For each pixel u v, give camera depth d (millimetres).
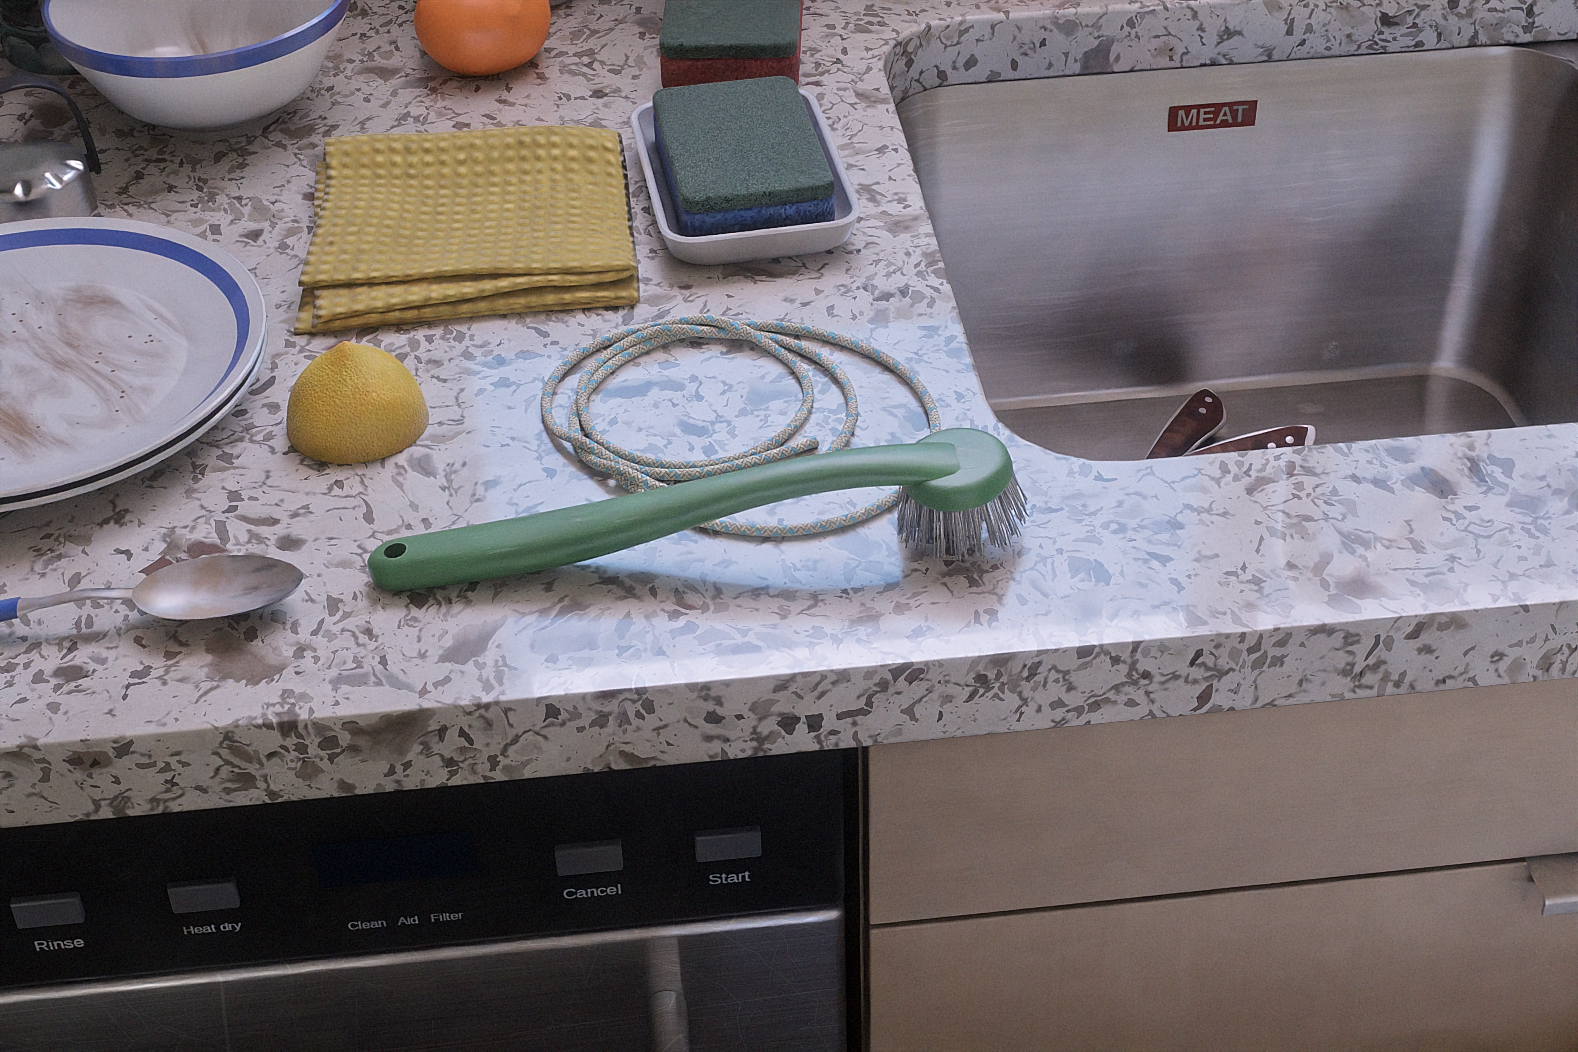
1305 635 858
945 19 1252
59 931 917
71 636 866
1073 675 857
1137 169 1321
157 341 997
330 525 915
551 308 1032
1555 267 1321
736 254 1050
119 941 924
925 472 874
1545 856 996
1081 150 1310
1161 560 886
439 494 929
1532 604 862
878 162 1131
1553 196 1317
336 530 912
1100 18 1261
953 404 970
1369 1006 1040
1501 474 924
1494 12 1286
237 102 1127
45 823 844
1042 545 895
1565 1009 1058
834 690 848
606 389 984
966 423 959
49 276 1039
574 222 1073
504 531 880
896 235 1077
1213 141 1316
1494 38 1296
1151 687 865
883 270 1053
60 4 1160
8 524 920
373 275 1035
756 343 1004
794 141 1081
